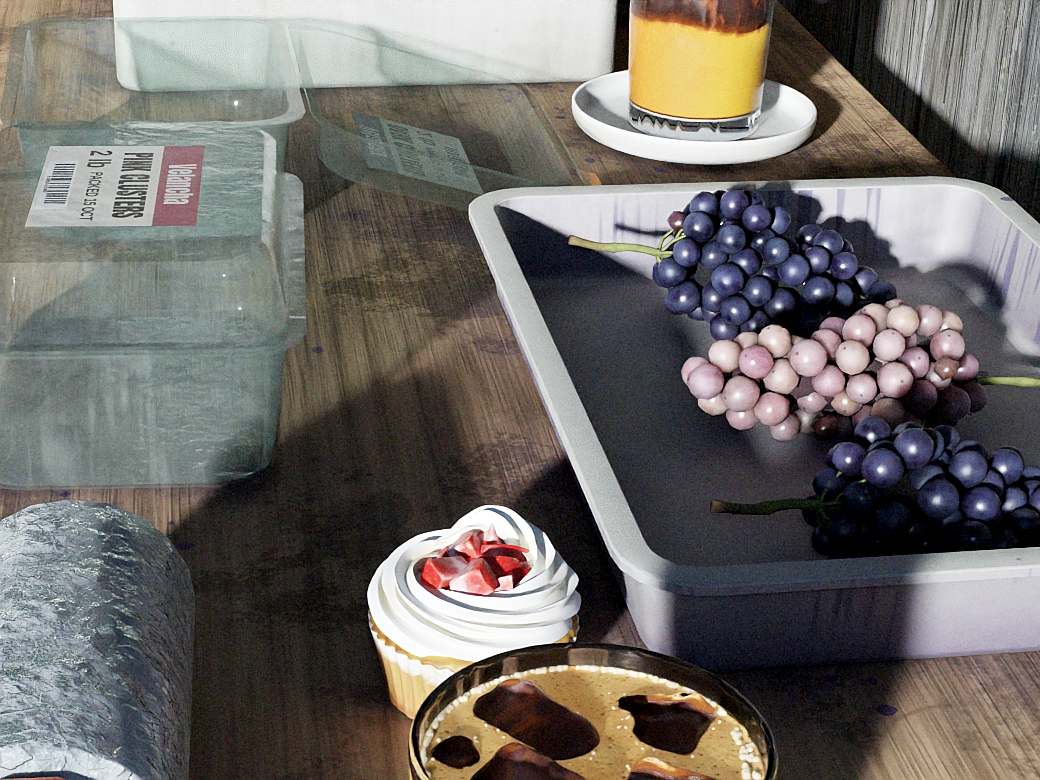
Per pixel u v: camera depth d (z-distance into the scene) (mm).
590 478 688
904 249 974
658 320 912
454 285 951
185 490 764
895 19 1422
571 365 866
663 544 732
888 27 1437
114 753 505
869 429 709
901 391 786
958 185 967
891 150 1150
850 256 891
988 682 666
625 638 682
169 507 752
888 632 662
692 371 784
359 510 755
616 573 702
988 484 704
